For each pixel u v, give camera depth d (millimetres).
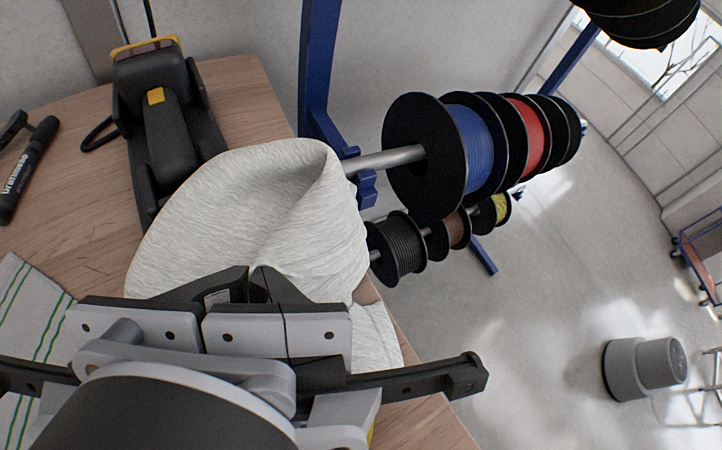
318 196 138
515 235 1559
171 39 154
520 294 1335
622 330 1471
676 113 2547
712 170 2370
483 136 349
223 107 236
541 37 670
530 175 495
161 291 112
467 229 766
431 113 314
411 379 71
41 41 107
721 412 1412
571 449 936
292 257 144
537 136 425
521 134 385
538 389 1071
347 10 355
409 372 74
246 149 133
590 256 1743
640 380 1038
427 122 326
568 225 1834
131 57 127
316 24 251
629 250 2039
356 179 298
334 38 281
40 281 90
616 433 1039
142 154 154
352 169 294
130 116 165
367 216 1122
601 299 1548
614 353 1224
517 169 416
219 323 55
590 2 218
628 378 1073
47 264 99
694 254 2381
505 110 391
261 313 63
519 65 753
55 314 88
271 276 112
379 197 1035
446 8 444
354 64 463
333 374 62
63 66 146
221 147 186
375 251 662
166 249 116
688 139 2529
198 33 250
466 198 449
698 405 1354
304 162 145
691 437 1155
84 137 154
